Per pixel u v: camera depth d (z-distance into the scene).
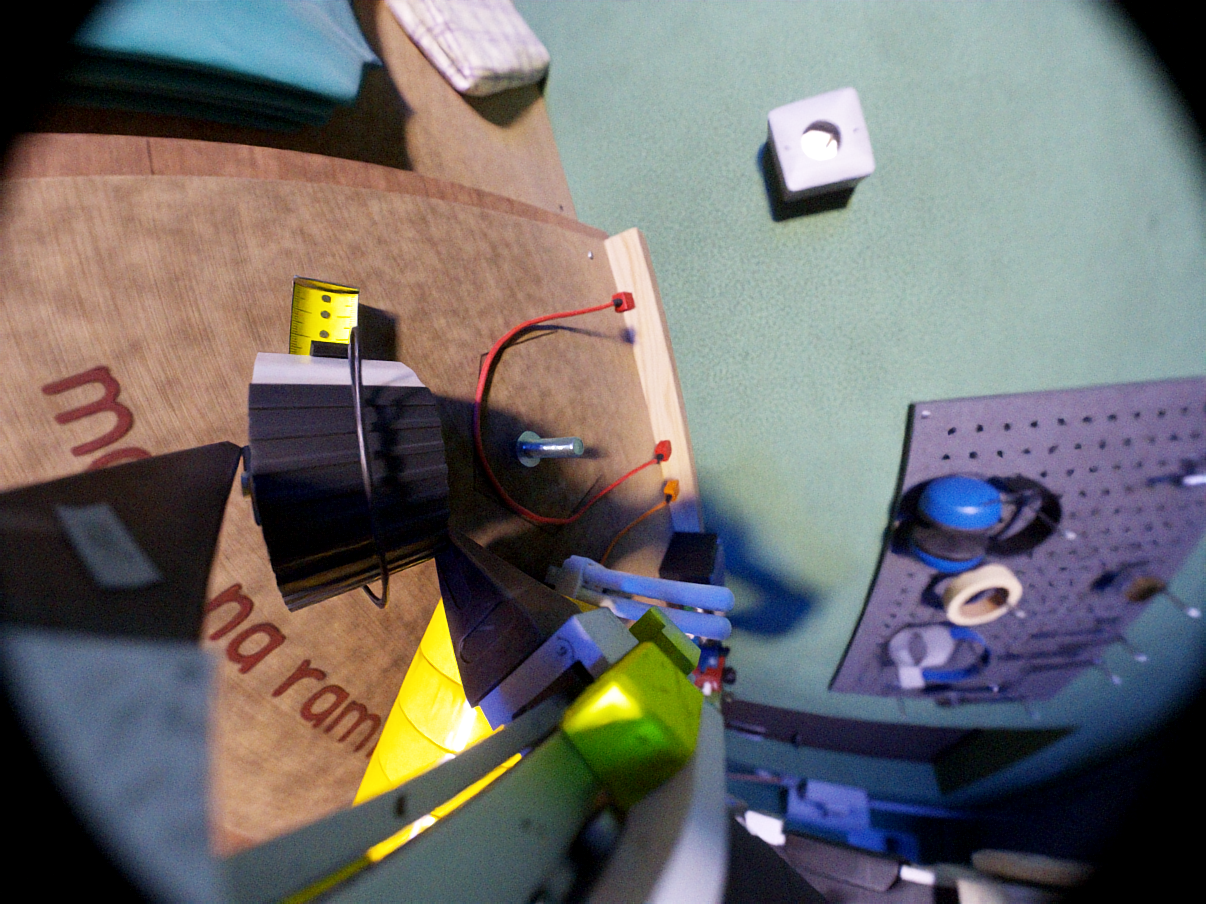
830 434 0.328
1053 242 0.121
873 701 0.463
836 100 0.153
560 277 0.235
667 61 0.222
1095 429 0.134
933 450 0.253
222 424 0.058
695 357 0.377
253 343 0.067
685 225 0.310
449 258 0.142
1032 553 0.207
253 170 0.061
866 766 0.757
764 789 1.155
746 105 0.216
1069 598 0.178
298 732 0.056
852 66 0.151
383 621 0.097
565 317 0.239
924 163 0.163
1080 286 0.117
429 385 0.133
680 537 0.426
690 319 0.359
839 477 0.342
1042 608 0.206
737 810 0.124
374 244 0.105
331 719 0.067
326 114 0.092
